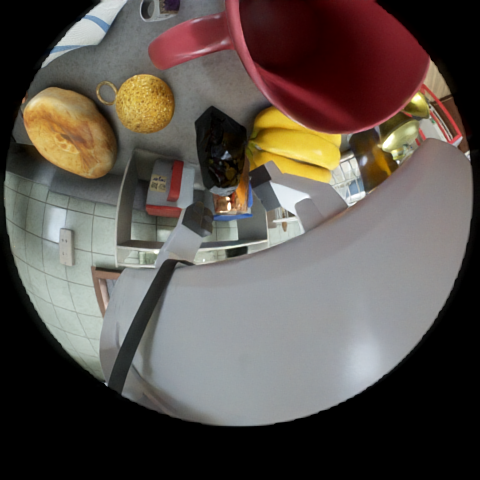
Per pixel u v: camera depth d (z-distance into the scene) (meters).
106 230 0.174
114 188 0.204
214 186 0.115
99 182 0.173
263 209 0.331
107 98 0.055
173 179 0.162
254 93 0.101
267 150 0.128
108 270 0.135
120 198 0.122
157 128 0.101
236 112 0.127
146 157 0.176
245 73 0.078
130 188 0.176
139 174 0.228
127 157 0.168
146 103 0.066
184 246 0.061
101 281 0.117
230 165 0.126
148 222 0.265
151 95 0.063
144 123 0.083
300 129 0.113
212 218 0.079
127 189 0.155
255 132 0.147
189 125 0.138
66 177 0.093
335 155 0.108
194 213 0.065
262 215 0.330
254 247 0.330
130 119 0.071
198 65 0.064
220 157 0.115
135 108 0.063
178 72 0.066
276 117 0.108
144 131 0.094
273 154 0.135
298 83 0.054
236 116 0.134
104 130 0.075
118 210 0.115
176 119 0.124
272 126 0.119
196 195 0.370
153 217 0.279
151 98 0.065
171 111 0.094
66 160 0.062
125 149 0.146
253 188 0.050
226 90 0.096
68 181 0.098
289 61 0.058
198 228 0.066
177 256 0.052
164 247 0.054
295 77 0.058
